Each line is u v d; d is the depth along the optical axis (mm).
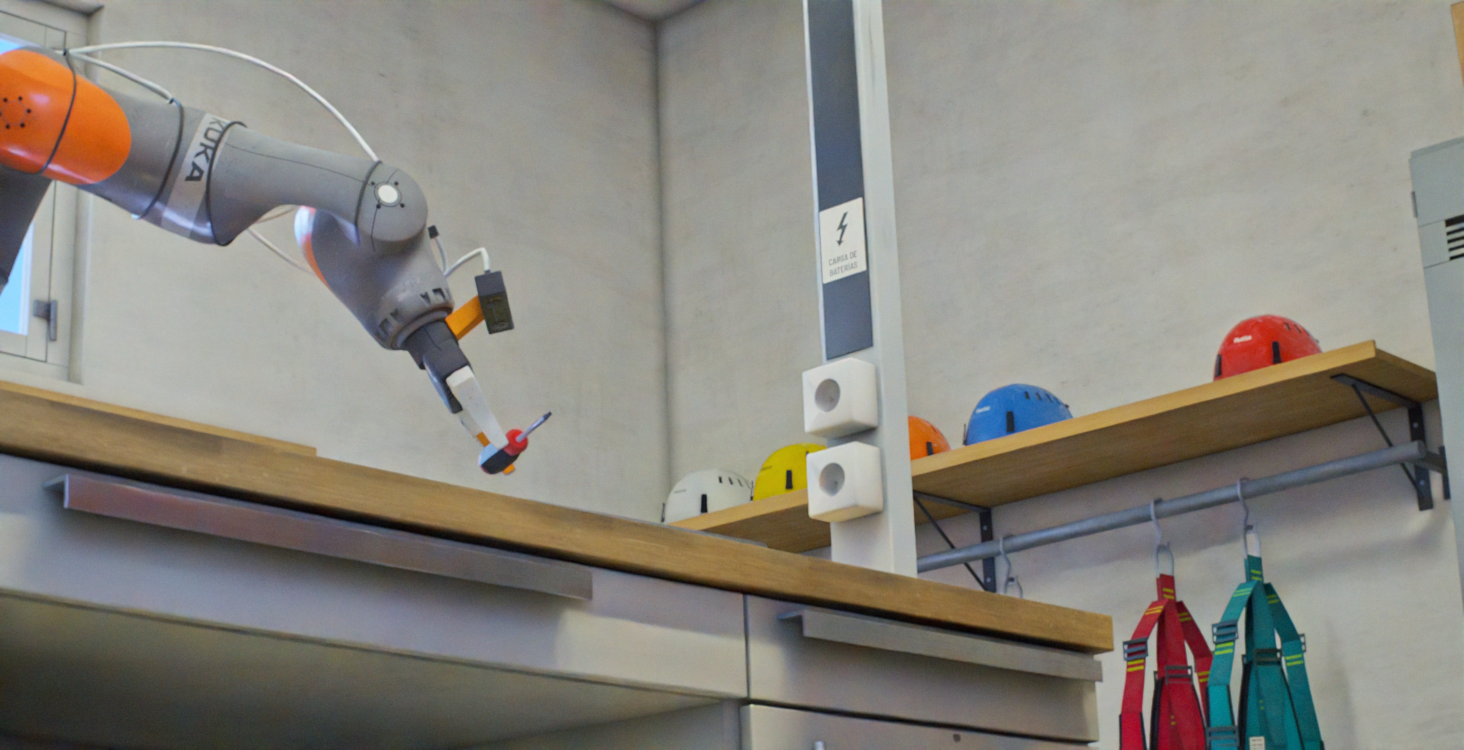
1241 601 4230
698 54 5853
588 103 5725
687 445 5632
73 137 2451
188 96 4820
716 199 5717
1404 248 4440
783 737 2151
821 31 2961
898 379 2819
